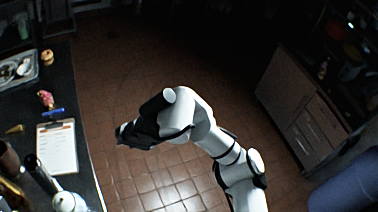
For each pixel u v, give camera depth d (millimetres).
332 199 1761
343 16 1690
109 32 3133
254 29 3987
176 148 2244
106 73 2640
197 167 2167
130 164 2054
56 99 1213
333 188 1782
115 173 1974
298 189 2212
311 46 2180
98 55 2804
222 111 2625
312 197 2093
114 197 1847
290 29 4436
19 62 1323
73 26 2852
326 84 1847
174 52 3087
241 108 2711
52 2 2650
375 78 3242
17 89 1193
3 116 1064
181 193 1989
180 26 3525
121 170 2003
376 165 1333
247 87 2953
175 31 3409
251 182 619
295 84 2062
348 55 1812
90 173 1017
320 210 1904
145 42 3115
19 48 2662
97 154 2039
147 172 2043
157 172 2062
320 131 1906
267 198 2099
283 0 3760
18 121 1074
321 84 1823
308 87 1926
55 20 2913
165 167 2106
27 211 826
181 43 3242
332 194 1772
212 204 1978
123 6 3476
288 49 2034
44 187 830
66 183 959
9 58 1311
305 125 2064
